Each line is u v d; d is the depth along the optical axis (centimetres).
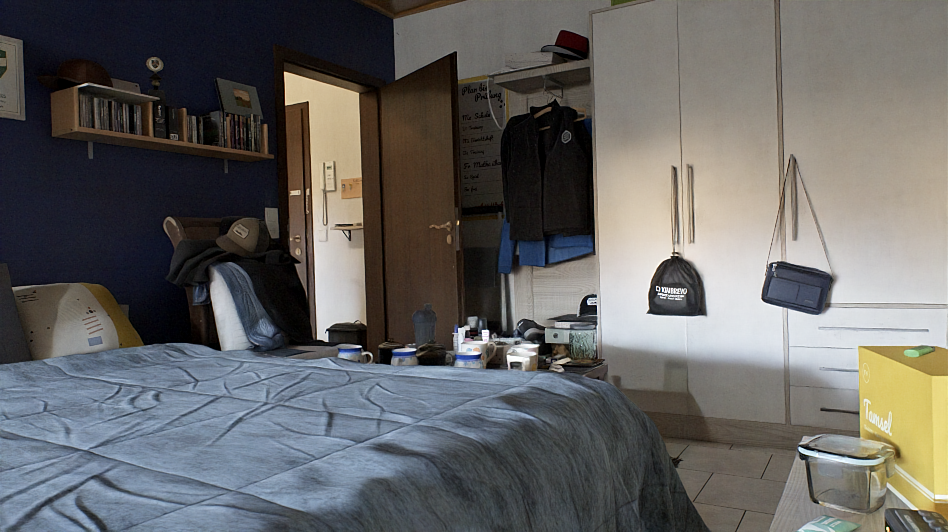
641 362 318.2
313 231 496.2
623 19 318.3
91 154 276.0
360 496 89.7
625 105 318.9
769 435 290.5
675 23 306.1
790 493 113.3
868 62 268.3
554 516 119.5
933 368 101.4
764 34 287.4
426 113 389.6
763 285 283.7
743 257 294.0
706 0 299.0
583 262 387.0
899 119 263.5
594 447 141.6
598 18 324.6
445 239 377.0
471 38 423.6
